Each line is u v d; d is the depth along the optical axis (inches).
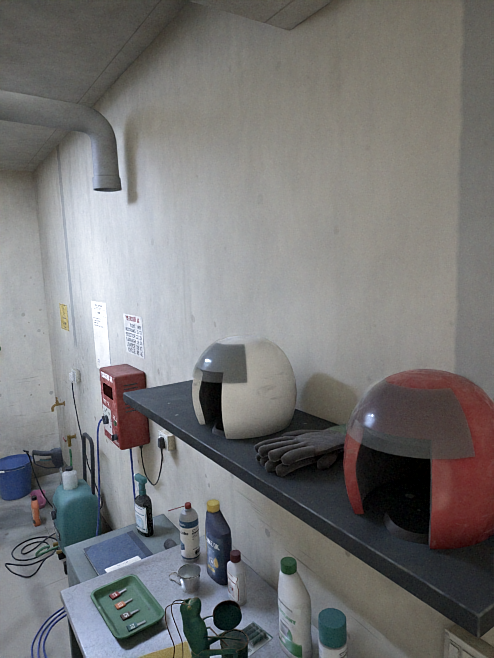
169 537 79.01
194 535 62.45
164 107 69.09
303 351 48.30
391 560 24.45
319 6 40.56
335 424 44.99
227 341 44.10
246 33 50.53
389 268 38.00
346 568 46.38
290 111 45.97
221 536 56.93
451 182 32.72
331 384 45.29
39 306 162.52
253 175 52.29
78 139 108.16
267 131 49.34
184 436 44.89
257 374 41.73
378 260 38.85
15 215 155.84
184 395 57.24
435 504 24.22
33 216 158.84
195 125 61.97
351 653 47.14
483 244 31.30
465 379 27.91
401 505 29.80
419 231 35.29
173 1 59.96
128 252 88.53
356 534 26.86
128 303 91.65
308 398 48.45
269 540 57.78
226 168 56.78
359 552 26.33
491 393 31.96
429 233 34.60
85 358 124.95
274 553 57.14
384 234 38.05
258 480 34.51
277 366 43.08
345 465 28.41
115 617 53.12
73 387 141.07
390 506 29.74
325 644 40.89
